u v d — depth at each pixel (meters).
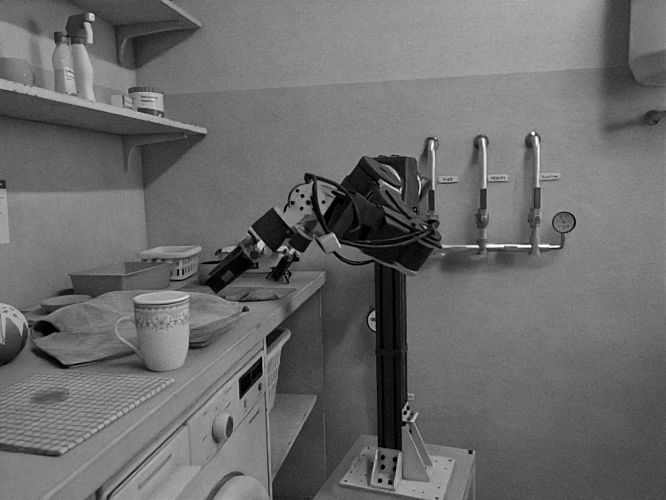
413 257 0.929
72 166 1.530
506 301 1.721
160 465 0.747
